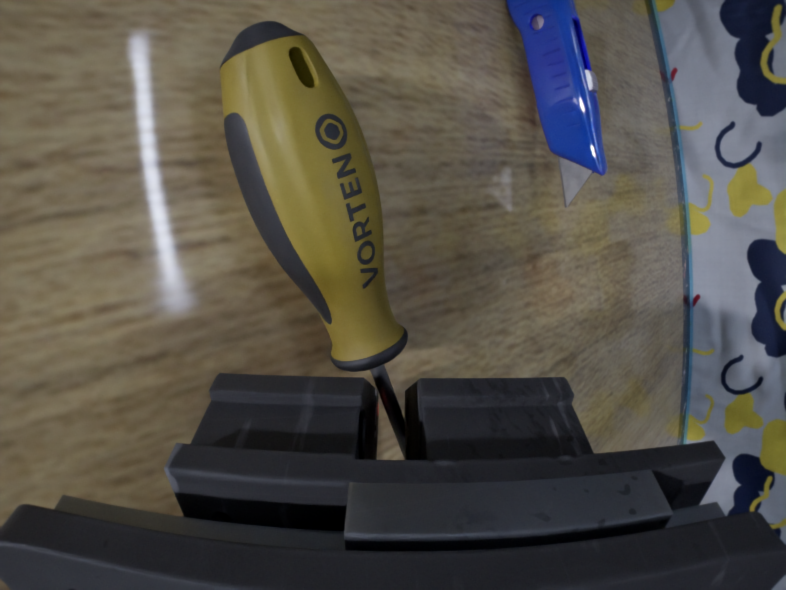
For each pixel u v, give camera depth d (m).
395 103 0.175
